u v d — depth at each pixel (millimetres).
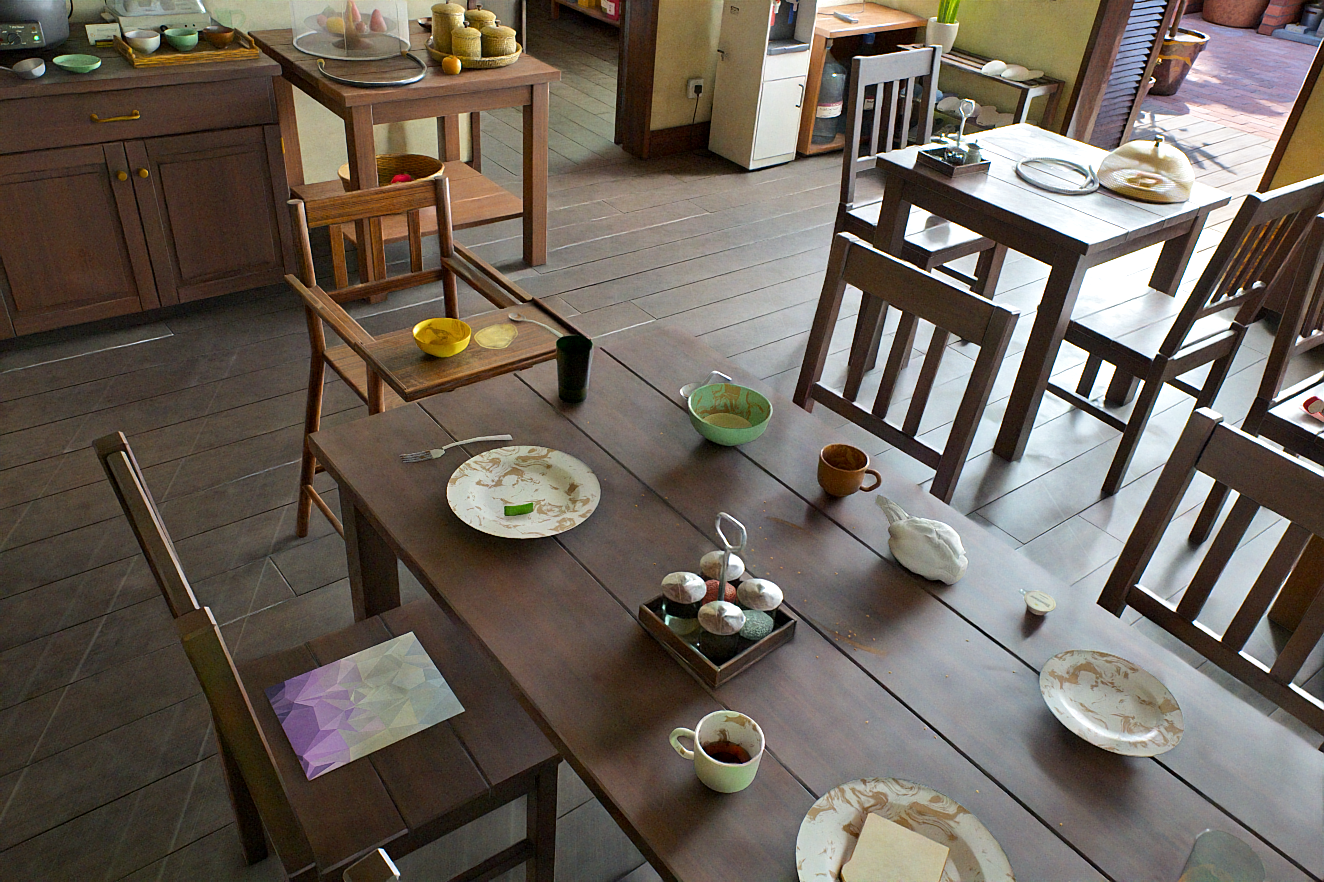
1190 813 1259
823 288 2192
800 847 1147
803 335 3770
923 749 1302
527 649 1385
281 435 2997
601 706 1315
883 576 1567
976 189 3012
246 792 1799
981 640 1472
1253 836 1241
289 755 1564
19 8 2963
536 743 1617
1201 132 6310
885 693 1373
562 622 1431
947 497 2103
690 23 4937
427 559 1515
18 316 3155
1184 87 7178
